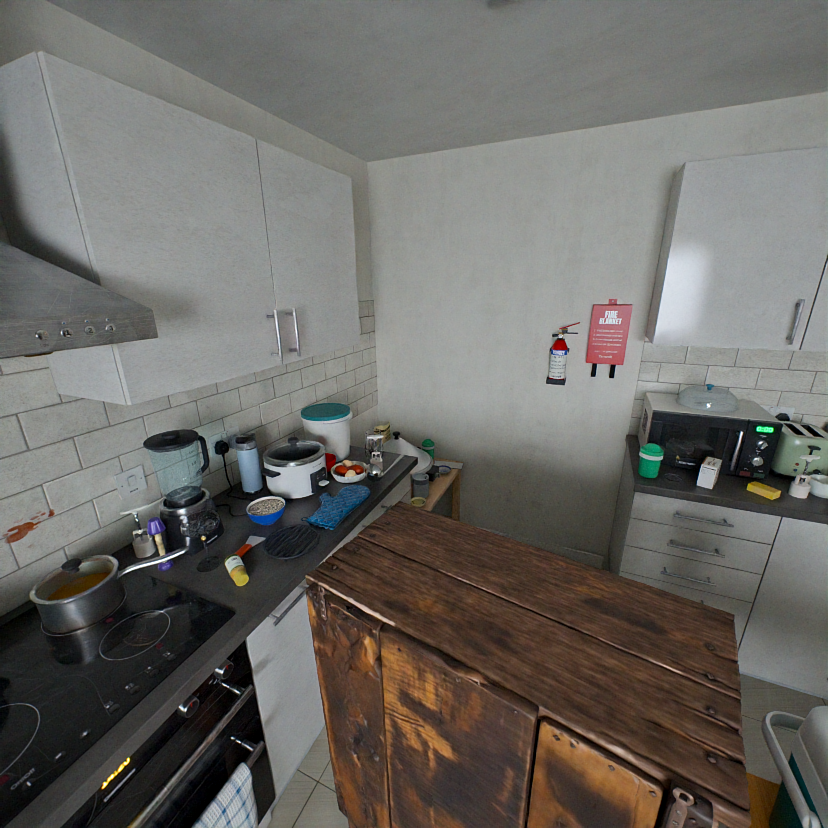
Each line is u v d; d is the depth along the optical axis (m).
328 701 1.037
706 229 1.557
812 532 1.493
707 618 0.802
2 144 0.870
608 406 2.197
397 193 2.322
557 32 1.141
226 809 0.974
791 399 1.853
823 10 1.065
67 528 1.155
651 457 1.662
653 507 1.702
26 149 0.842
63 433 1.117
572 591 0.885
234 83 1.401
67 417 1.122
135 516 1.237
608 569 2.480
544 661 0.731
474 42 1.183
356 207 2.298
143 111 0.914
